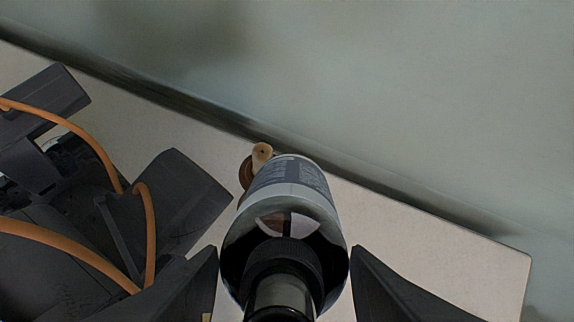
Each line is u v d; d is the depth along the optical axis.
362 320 0.129
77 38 0.531
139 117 0.525
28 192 0.329
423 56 0.313
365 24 0.307
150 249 0.236
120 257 0.265
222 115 0.570
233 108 0.535
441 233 0.499
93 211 0.271
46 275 0.208
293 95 0.443
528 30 0.257
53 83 0.302
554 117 0.317
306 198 0.154
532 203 0.450
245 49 0.400
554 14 0.241
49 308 0.201
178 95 0.568
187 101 0.575
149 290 0.099
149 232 0.240
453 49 0.295
